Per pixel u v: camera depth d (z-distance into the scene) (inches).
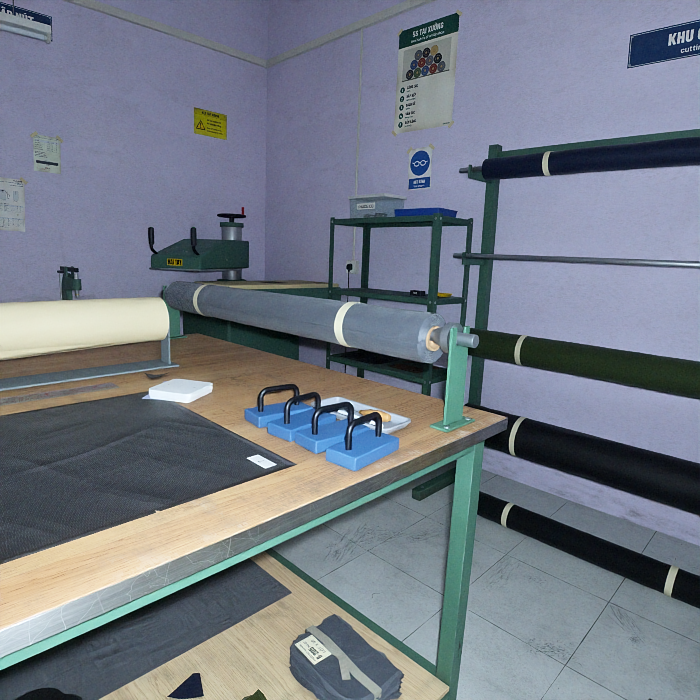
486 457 108.18
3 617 15.78
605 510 90.80
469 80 101.46
